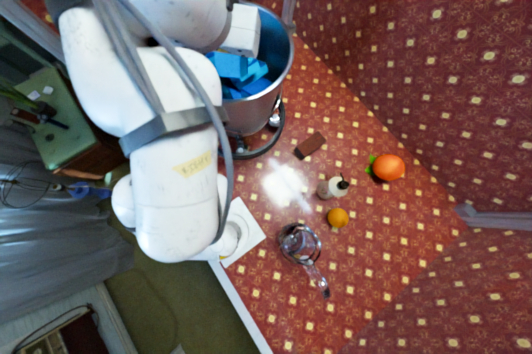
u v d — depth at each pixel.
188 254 0.164
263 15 0.436
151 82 0.127
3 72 1.624
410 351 0.465
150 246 0.154
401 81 0.635
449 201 0.713
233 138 0.772
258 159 0.749
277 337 0.594
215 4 0.161
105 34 0.148
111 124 0.151
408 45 0.560
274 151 0.759
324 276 0.641
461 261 0.588
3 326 0.870
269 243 0.667
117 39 0.123
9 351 0.830
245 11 0.222
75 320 1.050
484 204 0.636
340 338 0.595
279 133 0.642
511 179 0.536
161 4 0.134
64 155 1.213
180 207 0.152
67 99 1.318
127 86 0.133
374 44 0.640
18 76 1.704
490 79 0.459
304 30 0.864
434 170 0.719
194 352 1.318
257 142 0.768
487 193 0.609
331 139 0.776
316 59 0.882
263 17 0.440
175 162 0.145
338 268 0.648
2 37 1.203
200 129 0.151
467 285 0.515
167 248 0.154
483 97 0.487
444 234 0.682
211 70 0.154
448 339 0.438
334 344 0.591
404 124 0.714
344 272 0.645
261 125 0.549
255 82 0.503
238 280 0.635
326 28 0.761
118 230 1.525
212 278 1.441
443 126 0.605
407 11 0.517
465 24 0.442
